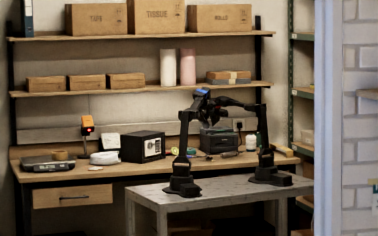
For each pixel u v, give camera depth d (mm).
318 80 2485
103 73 5644
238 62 5889
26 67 5504
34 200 4980
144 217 5844
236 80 5660
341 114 2449
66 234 5556
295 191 4856
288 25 5915
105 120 5687
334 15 2405
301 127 6077
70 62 5576
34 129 5522
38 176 4971
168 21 5443
